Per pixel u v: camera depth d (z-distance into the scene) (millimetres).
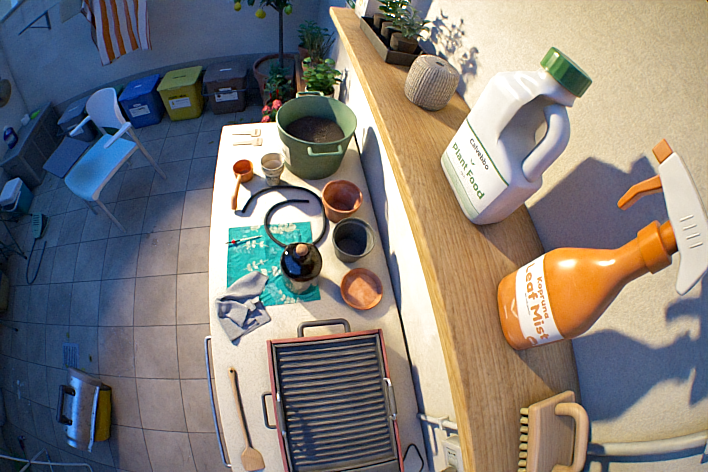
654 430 101
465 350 228
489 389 215
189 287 1500
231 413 589
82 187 1093
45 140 1386
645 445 98
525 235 305
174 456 1042
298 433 531
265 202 867
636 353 160
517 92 181
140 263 1479
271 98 1414
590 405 209
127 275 1423
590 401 210
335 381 601
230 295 699
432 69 310
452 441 477
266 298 740
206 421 1197
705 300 79
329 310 763
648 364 141
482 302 252
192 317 1432
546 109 173
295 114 876
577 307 158
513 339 225
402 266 776
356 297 787
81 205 1512
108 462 850
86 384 858
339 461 519
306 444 522
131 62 1570
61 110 1511
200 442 1130
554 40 205
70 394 739
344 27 479
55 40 783
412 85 344
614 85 152
